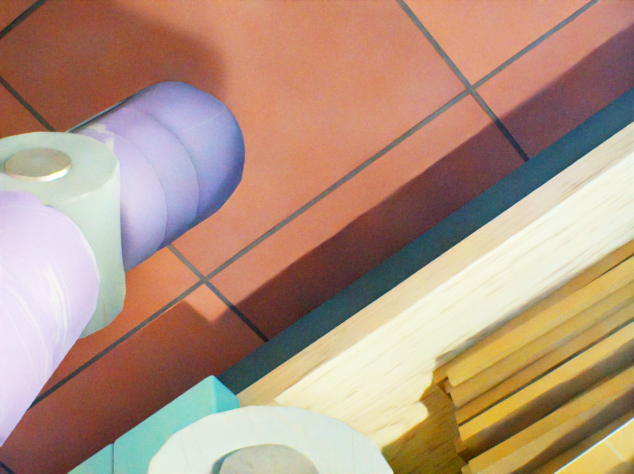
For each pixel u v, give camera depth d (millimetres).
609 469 442
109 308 165
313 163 609
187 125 175
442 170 618
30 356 140
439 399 536
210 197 178
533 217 499
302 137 602
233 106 590
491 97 601
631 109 595
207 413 513
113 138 168
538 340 495
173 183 170
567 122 612
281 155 605
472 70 593
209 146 176
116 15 561
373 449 116
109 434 678
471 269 505
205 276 634
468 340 522
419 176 619
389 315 516
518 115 608
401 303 516
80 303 152
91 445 681
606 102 609
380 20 576
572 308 492
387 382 529
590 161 500
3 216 148
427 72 591
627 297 483
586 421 452
